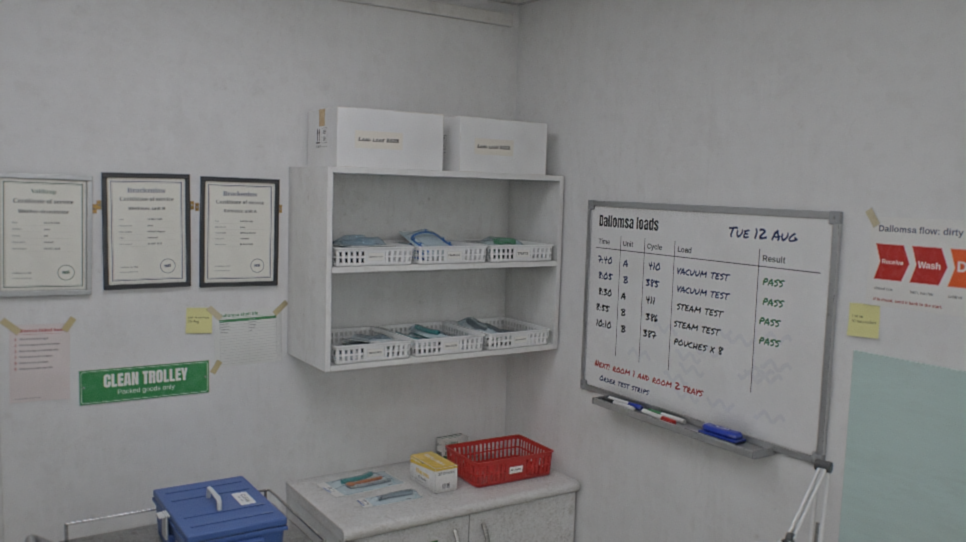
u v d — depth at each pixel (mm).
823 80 2002
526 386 3033
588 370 2731
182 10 2383
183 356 2480
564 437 2860
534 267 2931
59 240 2260
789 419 2097
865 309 1928
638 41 2514
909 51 1823
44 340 2270
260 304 2593
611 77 2616
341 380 2768
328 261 2377
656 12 2449
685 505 2408
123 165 2338
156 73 2361
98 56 2275
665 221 2430
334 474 2774
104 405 2372
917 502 1830
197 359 2503
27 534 2293
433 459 2709
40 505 2304
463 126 2598
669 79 2415
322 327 2411
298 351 2572
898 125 1850
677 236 2393
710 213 2290
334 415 2766
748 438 2198
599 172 2676
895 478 1871
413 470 2735
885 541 1894
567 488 2751
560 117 2830
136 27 2321
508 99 3019
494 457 2947
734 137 2227
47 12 2198
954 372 1756
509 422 3128
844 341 1975
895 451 1870
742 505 2238
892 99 1859
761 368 2164
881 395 1895
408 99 2801
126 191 2341
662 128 2443
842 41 1957
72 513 2352
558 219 2813
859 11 1918
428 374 2948
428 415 2965
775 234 2117
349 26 2663
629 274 2561
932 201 1791
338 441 2783
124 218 2346
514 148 2714
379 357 2498
